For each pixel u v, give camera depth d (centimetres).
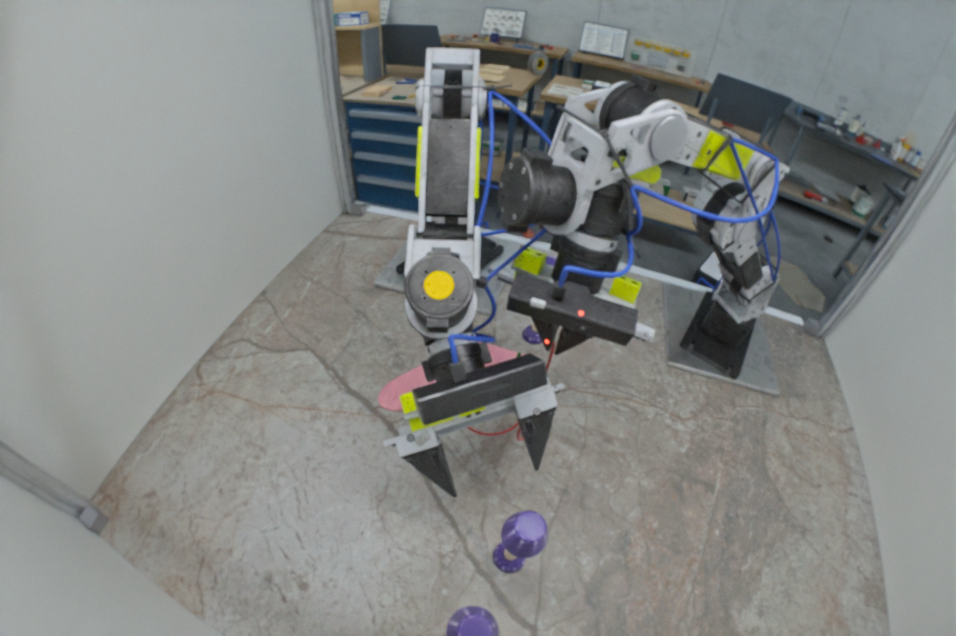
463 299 34.2
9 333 29.4
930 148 253.5
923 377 42.6
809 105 296.8
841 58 250.9
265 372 62.0
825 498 48.4
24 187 27.6
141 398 51.4
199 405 56.5
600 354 68.1
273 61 57.8
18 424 31.5
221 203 58.7
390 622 38.8
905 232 50.4
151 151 42.8
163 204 47.7
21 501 26.5
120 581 29.3
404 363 64.9
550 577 43.2
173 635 25.4
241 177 61.2
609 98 31.2
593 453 55.1
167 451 50.4
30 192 28.5
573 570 43.8
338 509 47.8
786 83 293.7
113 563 33.1
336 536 45.4
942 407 37.4
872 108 264.9
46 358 34.8
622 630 38.5
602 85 198.8
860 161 305.5
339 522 46.7
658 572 43.2
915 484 38.7
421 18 373.5
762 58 288.5
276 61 58.4
